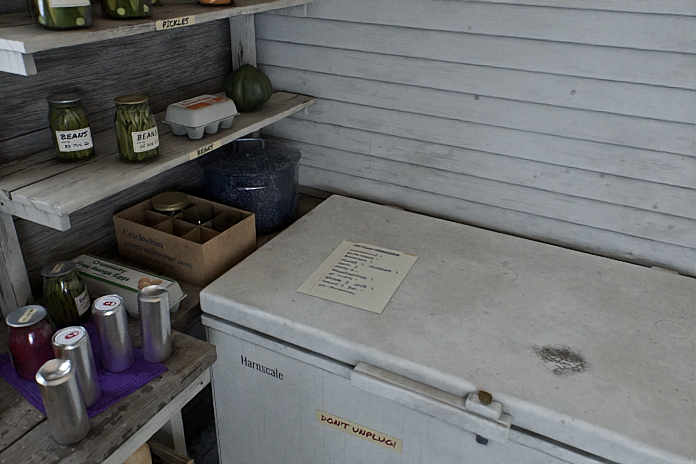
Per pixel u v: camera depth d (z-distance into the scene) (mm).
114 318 1089
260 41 1797
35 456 972
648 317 1252
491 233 1577
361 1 1596
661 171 1418
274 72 1815
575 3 1359
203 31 1688
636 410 1010
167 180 1697
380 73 1650
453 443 1135
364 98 1704
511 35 1449
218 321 1318
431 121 1641
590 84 1416
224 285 1323
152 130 1227
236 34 1735
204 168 1597
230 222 1563
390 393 1095
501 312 1255
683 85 1326
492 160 1603
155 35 1534
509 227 1656
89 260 1386
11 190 1101
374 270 1392
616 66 1374
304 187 1943
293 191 1679
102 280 1312
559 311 1263
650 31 1316
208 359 1215
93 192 1100
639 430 971
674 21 1291
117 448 1031
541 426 1015
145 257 1482
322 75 1744
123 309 1103
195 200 1597
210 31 1714
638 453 949
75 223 1446
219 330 1334
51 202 1058
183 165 1742
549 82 1456
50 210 1056
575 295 1320
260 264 1407
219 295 1289
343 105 1751
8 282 1225
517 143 1551
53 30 1004
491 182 1633
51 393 929
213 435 2155
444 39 1534
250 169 1571
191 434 2110
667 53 1322
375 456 1254
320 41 1697
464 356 1123
